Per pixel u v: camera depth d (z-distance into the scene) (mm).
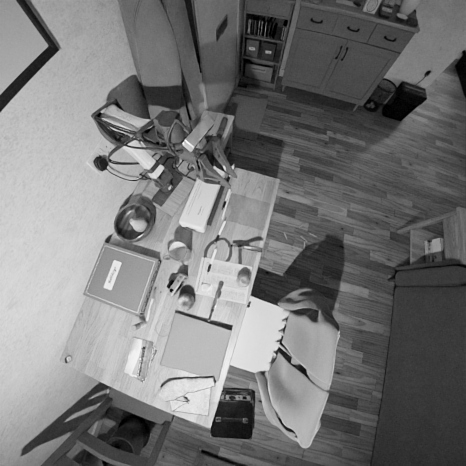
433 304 988
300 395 577
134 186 931
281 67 2124
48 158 480
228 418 1068
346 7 1271
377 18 1227
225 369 679
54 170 508
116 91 627
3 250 429
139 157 649
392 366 1112
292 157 1833
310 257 1540
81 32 441
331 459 1107
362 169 1794
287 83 1967
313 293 838
